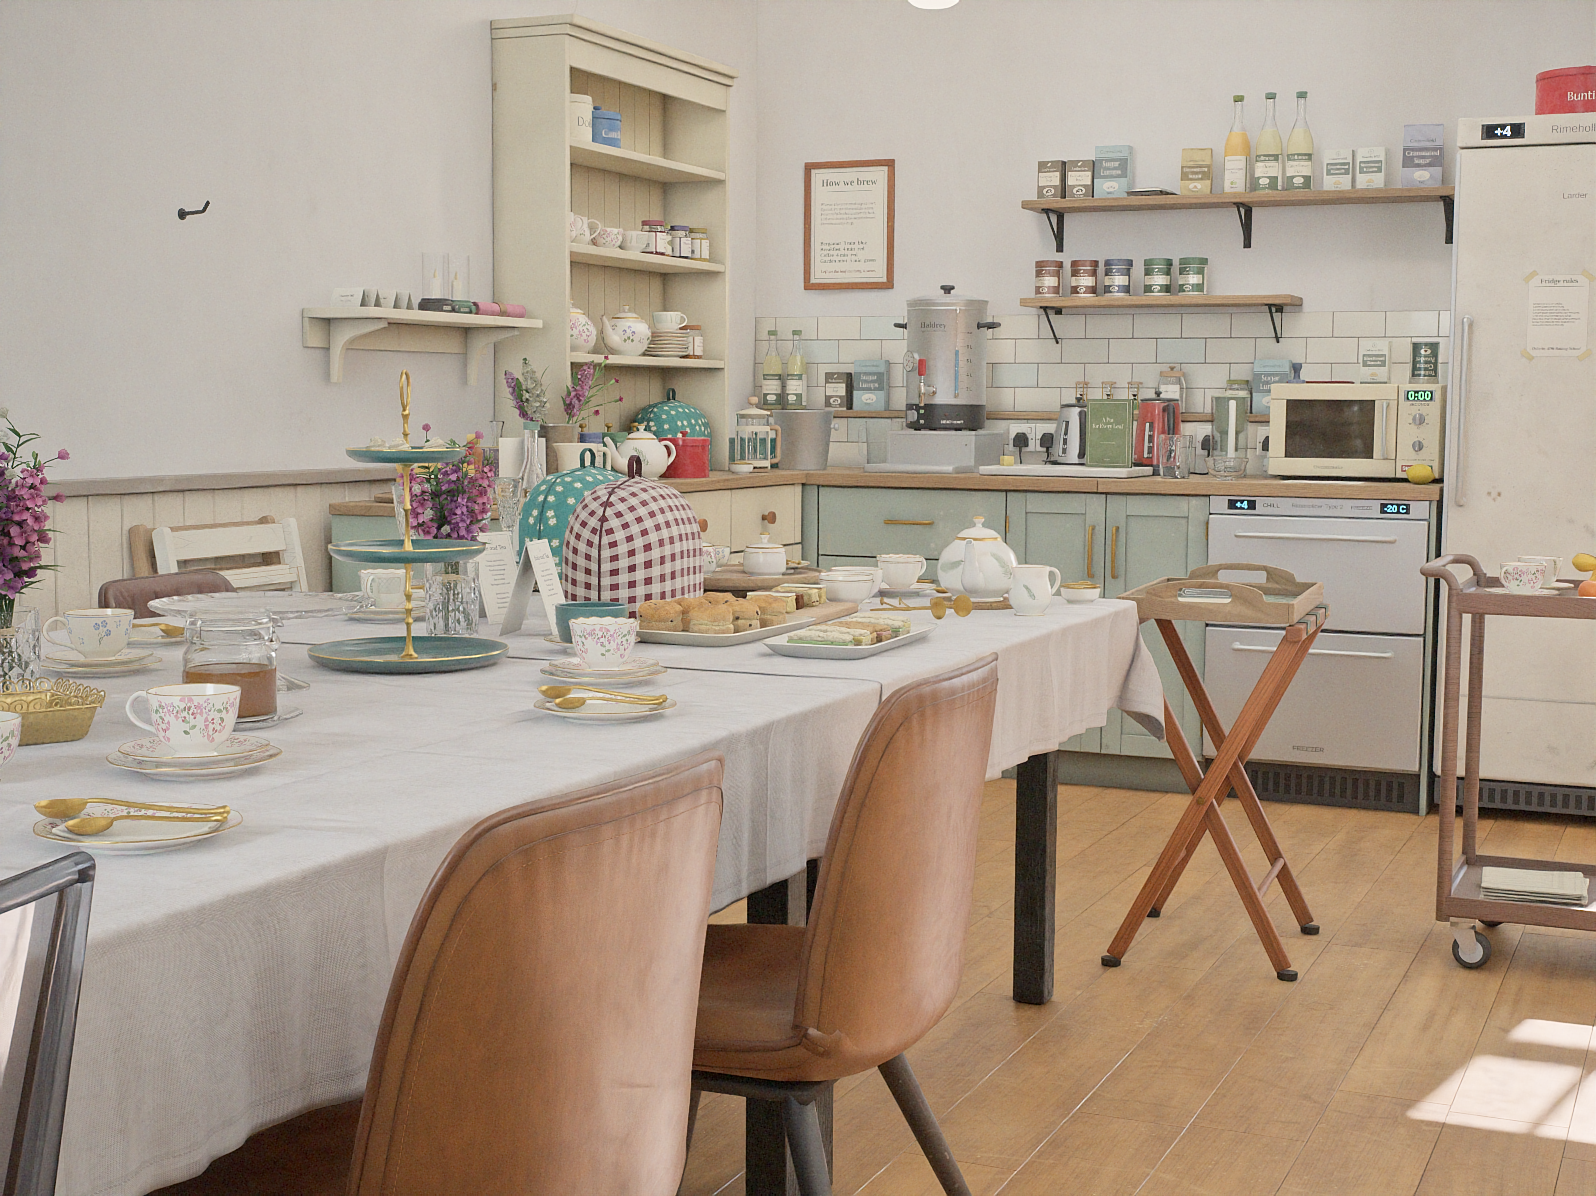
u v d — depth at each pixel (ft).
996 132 21.931
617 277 20.254
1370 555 18.612
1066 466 20.338
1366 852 17.145
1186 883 15.981
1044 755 12.536
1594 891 14.027
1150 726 12.851
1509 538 18.204
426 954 4.743
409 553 8.913
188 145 14.676
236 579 14.569
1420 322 20.340
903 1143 10.318
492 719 7.731
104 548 13.899
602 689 7.837
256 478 15.144
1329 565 18.766
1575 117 17.691
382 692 8.421
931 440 21.112
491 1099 4.921
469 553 9.087
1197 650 19.394
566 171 17.944
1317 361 20.769
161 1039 4.829
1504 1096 11.095
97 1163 4.649
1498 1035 12.172
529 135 18.046
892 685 8.937
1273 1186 9.789
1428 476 18.604
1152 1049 11.856
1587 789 18.163
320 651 9.367
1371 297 20.535
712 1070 7.284
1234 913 15.048
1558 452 17.979
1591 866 14.519
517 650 9.833
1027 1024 12.315
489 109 18.150
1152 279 20.974
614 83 20.023
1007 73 21.827
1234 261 21.045
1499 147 18.096
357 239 16.513
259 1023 5.210
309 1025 5.385
